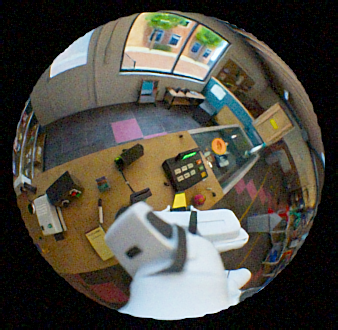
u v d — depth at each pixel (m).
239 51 1.443
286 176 4.157
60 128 1.369
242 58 1.711
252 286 1.114
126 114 2.012
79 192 0.467
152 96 2.140
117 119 1.888
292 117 2.984
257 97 4.429
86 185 0.519
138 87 1.933
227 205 1.978
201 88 2.725
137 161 0.694
